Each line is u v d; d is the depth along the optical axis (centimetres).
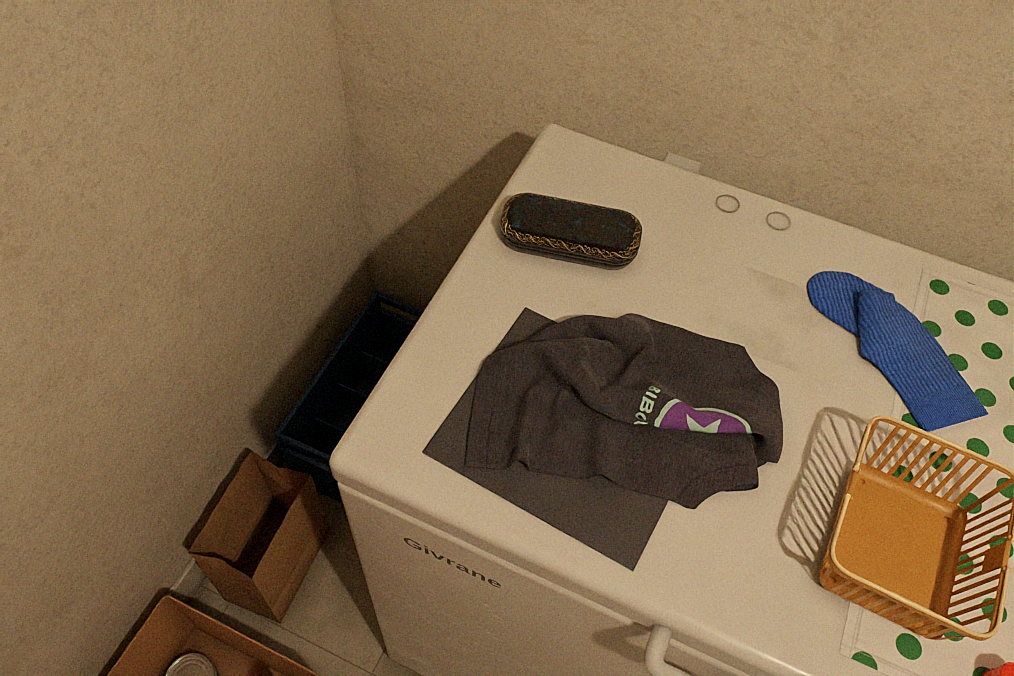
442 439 82.8
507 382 86.1
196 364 129.2
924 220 109.9
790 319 93.5
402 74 130.8
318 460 172.7
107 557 126.4
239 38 109.0
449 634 114.7
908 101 98.4
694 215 102.0
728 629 73.6
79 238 95.8
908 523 79.7
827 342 91.9
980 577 77.3
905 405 87.6
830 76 100.2
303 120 131.3
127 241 103.6
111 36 88.9
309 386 160.6
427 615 111.9
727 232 100.6
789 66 101.6
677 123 115.2
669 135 117.3
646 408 83.0
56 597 118.1
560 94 120.2
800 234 100.9
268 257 137.3
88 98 89.2
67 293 97.3
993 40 89.2
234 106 113.5
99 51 88.2
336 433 167.8
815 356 90.8
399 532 89.4
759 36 100.3
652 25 105.4
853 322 92.9
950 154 101.2
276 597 148.3
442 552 88.2
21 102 81.6
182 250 114.8
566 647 95.1
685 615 74.2
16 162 83.7
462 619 105.6
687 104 112.1
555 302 93.4
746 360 89.1
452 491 80.0
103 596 129.5
